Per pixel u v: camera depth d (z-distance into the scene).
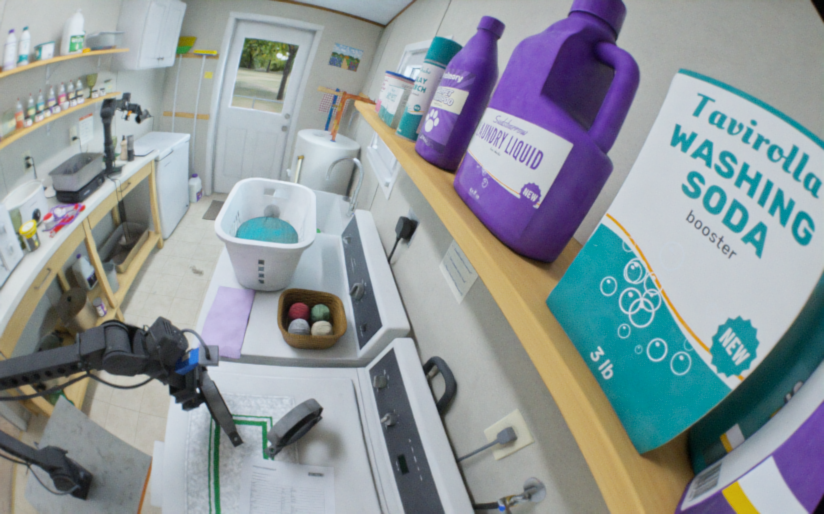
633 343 0.107
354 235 1.138
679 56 0.177
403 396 0.606
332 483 0.460
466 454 0.507
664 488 0.063
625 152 0.303
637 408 0.093
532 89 0.192
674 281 0.090
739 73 0.093
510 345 0.495
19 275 0.299
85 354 0.193
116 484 0.267
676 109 0.083
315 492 0.429
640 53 0.241
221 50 1.732
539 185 0.194
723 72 0.118
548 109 0.179
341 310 0.827
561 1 0.366
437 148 0.365
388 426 0.607
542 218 0.200
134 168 1.111
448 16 0.875
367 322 0.824
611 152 0.327
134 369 0.268
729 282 0.060
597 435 0.096
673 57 0.188
